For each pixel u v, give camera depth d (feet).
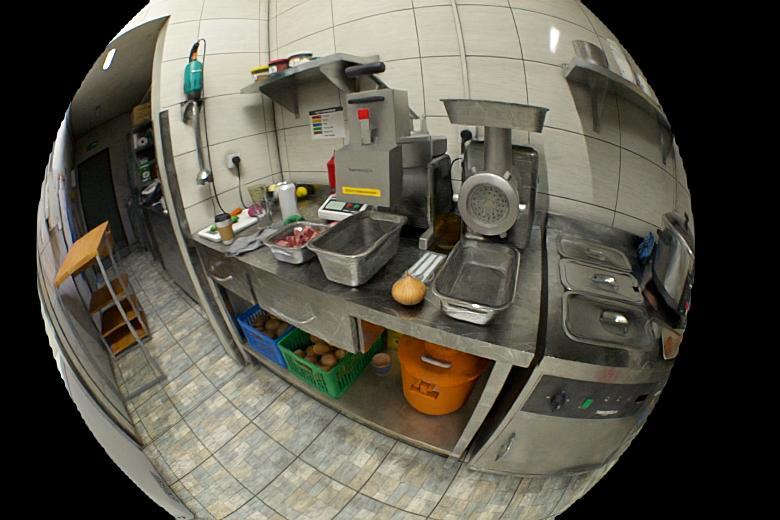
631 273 1.680
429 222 2.685
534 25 1.679
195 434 3.160
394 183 2.004
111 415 1.911
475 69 2.463
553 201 2.655
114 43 0.930
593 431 1.172
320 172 4.415
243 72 3.543
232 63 3.288
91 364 2.466
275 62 3.176
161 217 5.193
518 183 1.903
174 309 6.548
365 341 2.229
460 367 2.620
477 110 1.511
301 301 2.297
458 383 2.485
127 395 3.409
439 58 2.615
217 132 3.553
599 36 1.017
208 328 5.869
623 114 1.523
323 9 2.903
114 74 3.679
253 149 4.246
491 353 1.420
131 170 7.791
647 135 1.332
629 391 0.878
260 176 4.523
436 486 2.502
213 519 1.482
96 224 9.630
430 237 2.496
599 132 1.899
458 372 2.571
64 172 3.724
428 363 2.735
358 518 2.103
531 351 1.274
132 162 7.805
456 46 2.418
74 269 2.323
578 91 1.841
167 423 3.179
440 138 2.607
